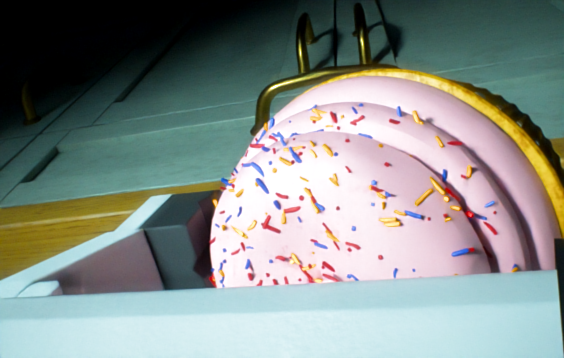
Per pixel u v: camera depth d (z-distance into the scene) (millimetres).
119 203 387
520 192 71
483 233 68
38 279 78
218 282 82
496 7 652
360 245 67
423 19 669
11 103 719
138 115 547
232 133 477
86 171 469
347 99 81
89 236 390
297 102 87
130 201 387
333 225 68
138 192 397
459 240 64
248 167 76
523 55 479
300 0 882
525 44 501
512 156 72
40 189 437
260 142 83
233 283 79
